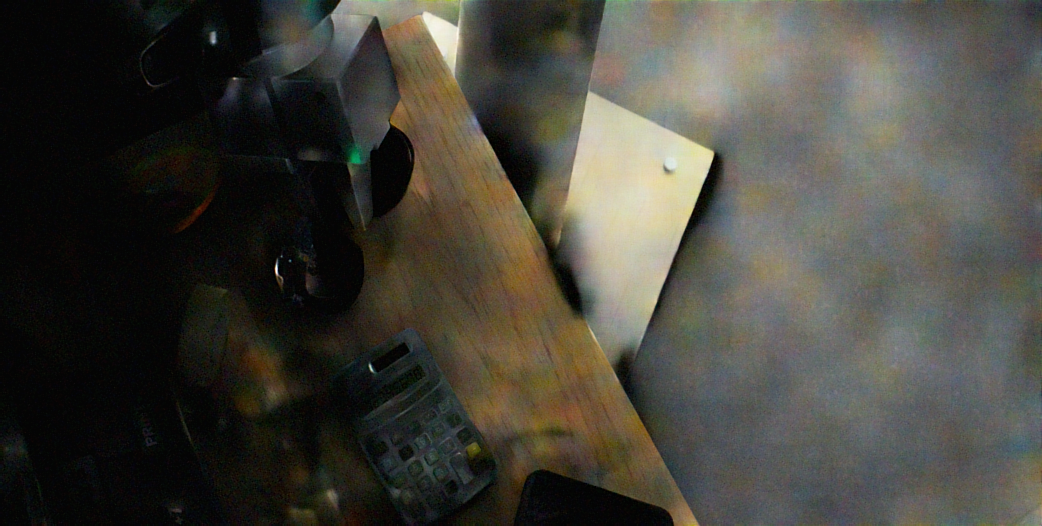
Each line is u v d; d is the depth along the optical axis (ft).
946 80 7.891
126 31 2.537
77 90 6.736
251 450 3.220
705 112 7.464
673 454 6.593
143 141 3.500
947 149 7.687
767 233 7.223
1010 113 7.885
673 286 6.978
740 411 6.761
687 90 7.500
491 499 3.297
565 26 5.431
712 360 6.847
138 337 3.276
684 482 6.543
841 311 7.115
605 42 7.524
